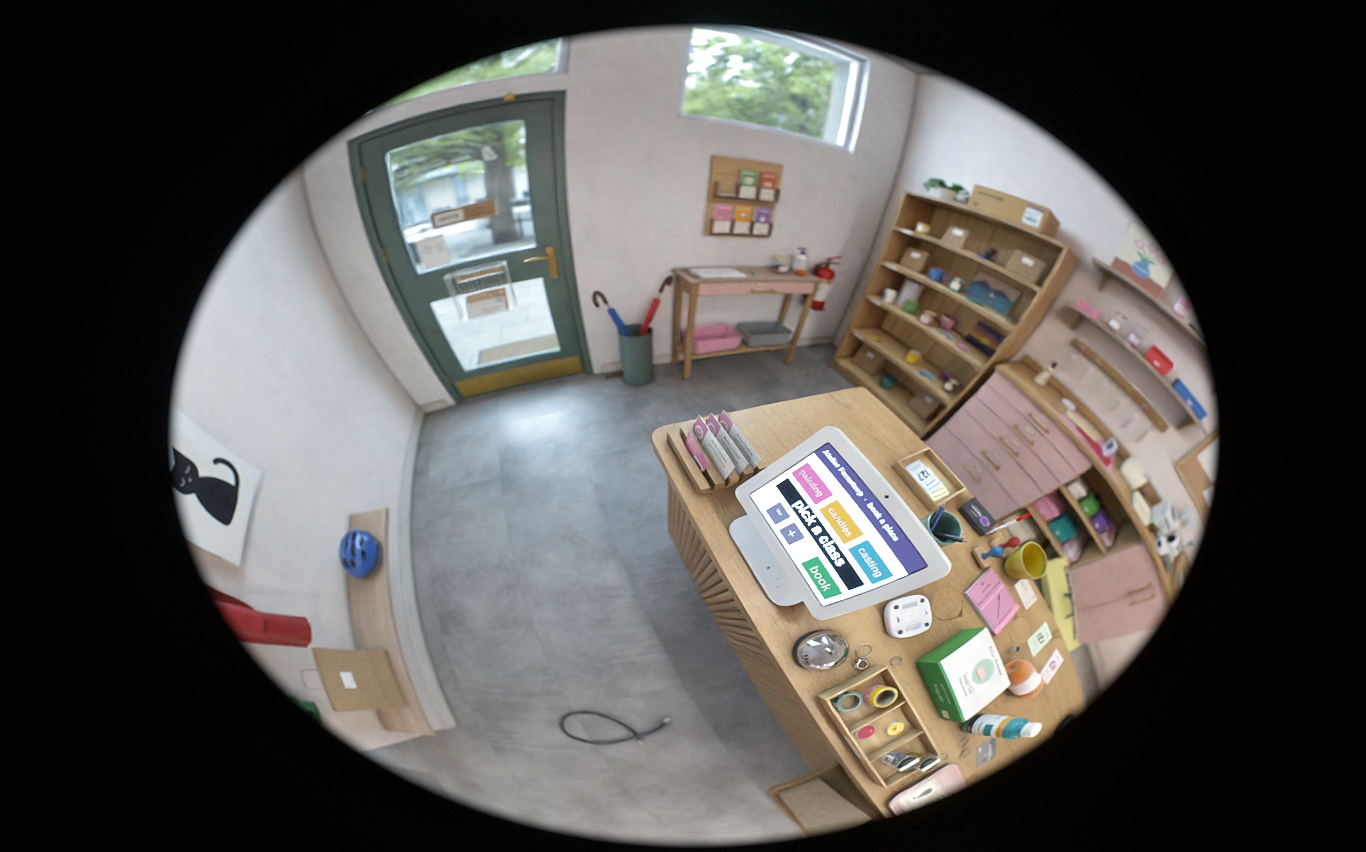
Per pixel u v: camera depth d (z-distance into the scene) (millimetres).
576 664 932
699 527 525
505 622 1020
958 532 427
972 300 1197
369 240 787
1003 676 238
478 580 1138
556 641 996
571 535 1359
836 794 178
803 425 710
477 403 1925
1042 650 283
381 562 752
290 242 414
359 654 415
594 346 1974
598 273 1528
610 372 2207
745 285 1639
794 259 1817
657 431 671
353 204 560
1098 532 740
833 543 363
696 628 1096
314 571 527
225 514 234
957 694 237
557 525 1387
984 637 307
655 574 1261
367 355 1207
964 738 180
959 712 209
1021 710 184
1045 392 1040
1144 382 560
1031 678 209
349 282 890
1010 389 1127
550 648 969
